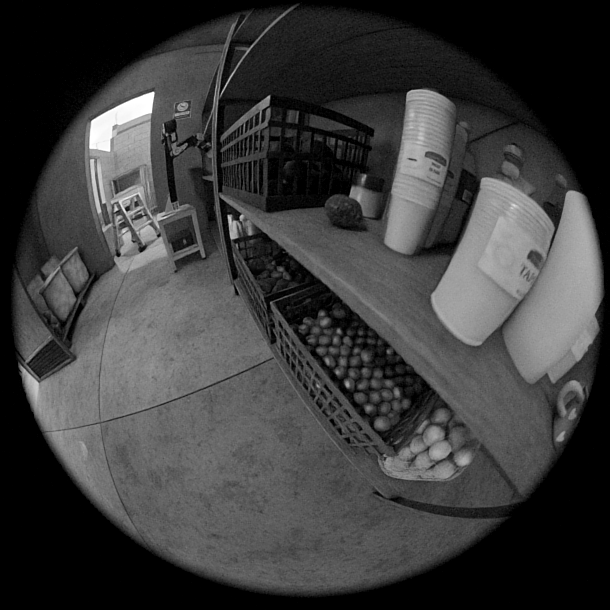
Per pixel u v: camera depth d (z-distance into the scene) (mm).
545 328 51
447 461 162
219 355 723
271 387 648
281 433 511
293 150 372
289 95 353
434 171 133
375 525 198
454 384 88
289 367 571
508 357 98
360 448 316
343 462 434
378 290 160
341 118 244
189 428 449
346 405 296
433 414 262
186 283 1077
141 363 586
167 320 818
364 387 429
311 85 269
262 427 520
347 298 167
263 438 488
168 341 721
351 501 305
